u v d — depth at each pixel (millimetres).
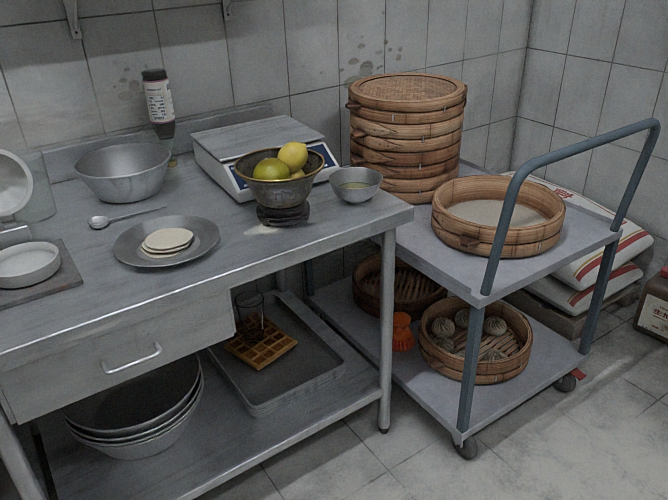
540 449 1675
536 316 2206
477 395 1662
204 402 1614
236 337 1755
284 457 1681
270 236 1221
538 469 1615
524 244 1418
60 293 1054
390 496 1554
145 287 1063
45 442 1505
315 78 1864
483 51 2251
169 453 1461
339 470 1635
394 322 1811
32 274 1040
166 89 1473
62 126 1488
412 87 1651
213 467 1420
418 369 1765
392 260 1410
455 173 1757
